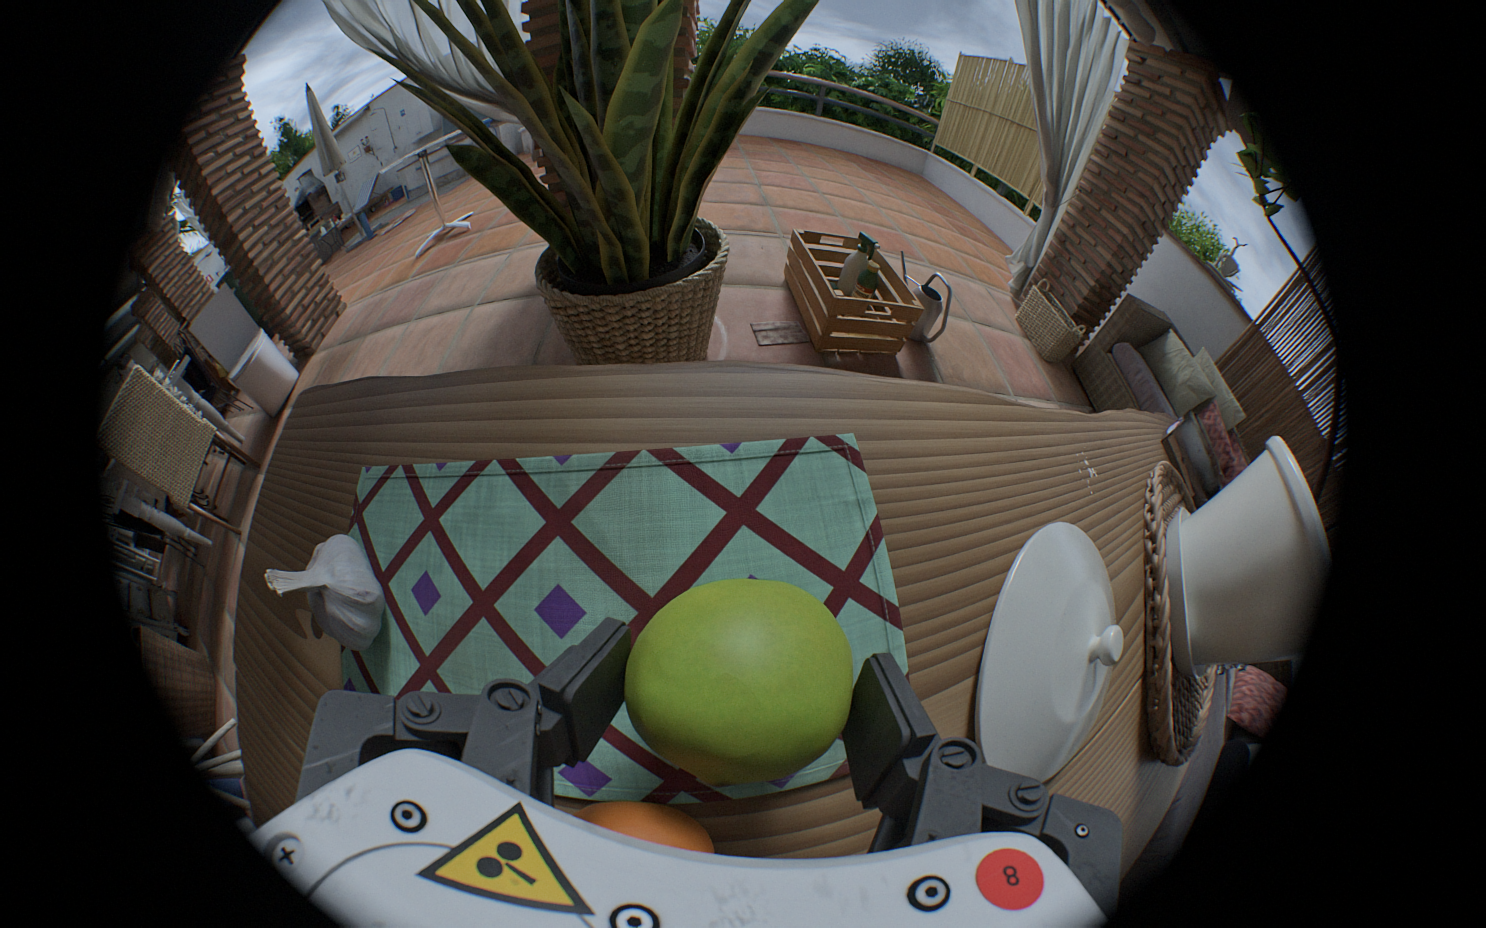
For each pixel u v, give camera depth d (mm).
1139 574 117
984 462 175
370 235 1862
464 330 961
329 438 145
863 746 53
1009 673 93
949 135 2383
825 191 1845
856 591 132
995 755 69
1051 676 79
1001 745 71
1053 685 75
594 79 277
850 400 190
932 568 140
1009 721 77
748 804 78
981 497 162
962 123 2053
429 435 159
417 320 1006
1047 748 56
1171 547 96
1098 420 216
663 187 573
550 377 186
